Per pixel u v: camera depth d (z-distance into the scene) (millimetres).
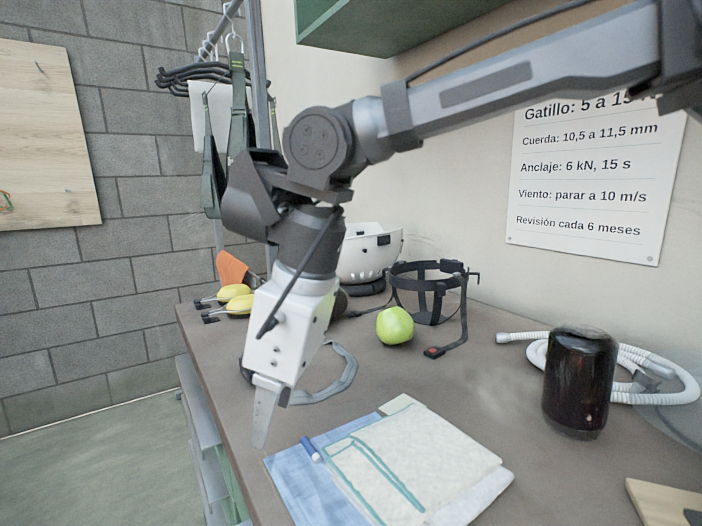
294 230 326
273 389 354
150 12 1720
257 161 362
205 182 1272
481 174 906
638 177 625
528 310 848
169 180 1891
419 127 277
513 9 775
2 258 1619
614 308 690
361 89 1286
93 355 1867
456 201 989
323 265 337
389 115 279
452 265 849
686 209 582
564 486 384
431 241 1096
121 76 1708
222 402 546
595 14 650
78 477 1497
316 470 411
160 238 1921
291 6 1650
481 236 934
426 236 1112
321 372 623
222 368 645
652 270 631
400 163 1165
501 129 840
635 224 639
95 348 1865
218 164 1288
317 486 390
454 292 1045
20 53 1516
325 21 830
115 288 1859
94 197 1728
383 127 284
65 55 1585
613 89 245
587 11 660
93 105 1676
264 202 326
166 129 1840
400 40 959
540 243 794
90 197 1720
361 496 366
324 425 489
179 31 1791
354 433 461
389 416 493
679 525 327
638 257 642
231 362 665
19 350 1711
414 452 411
